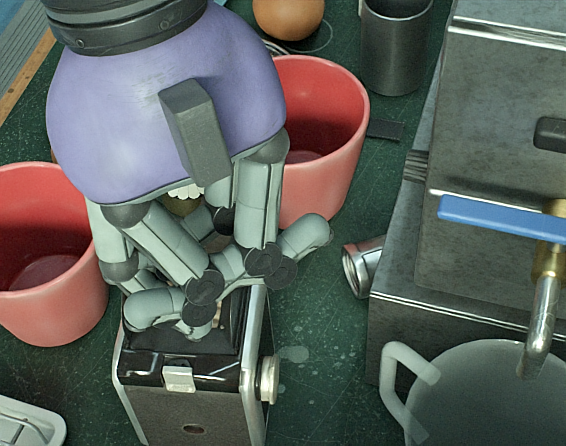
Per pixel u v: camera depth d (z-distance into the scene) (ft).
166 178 1.069
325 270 2.140
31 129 2.461
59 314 1.895
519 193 1.318
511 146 1.244
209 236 1.318
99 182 1.055
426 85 2.479
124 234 1.135
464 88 1.183
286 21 2.494
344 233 2.200
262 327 1.722
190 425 1.761
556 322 1.590
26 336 1.987
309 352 2.013
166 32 1.002
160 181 1.070
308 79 2.158
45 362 2.034
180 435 1.811
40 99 2.527
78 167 1.062
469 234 1.434
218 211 1.294
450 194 1.260
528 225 1.220
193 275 1.178
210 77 1.040
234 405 1.660
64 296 1.839
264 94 1.093
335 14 2.670
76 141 1.052
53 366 2.027
